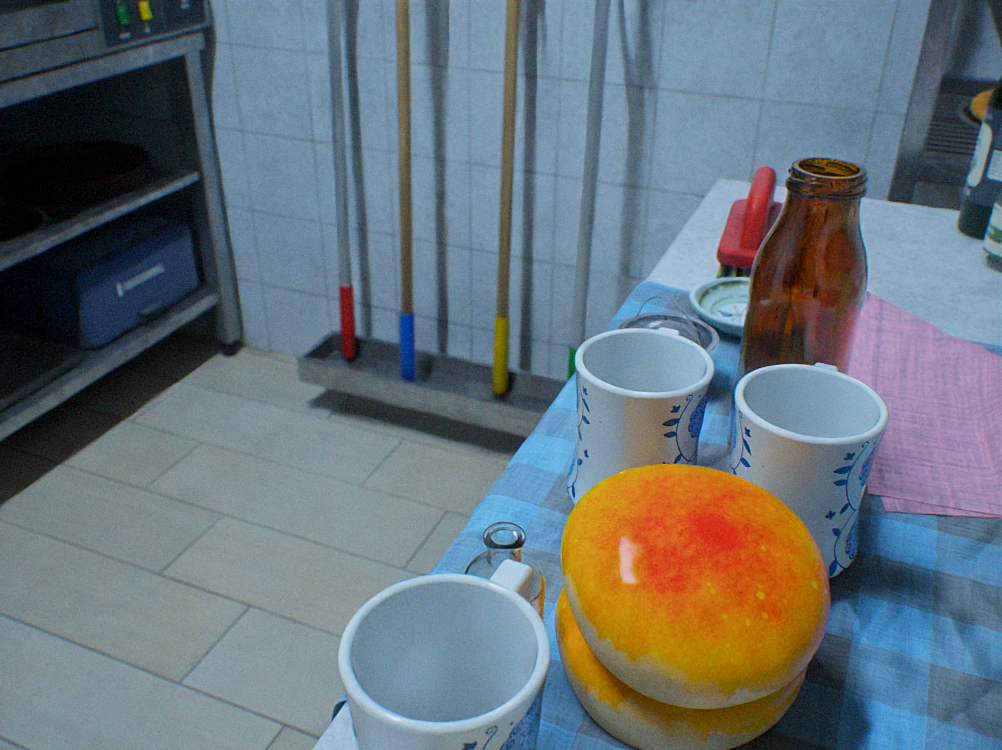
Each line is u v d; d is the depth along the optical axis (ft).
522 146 6.636
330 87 6.652
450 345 7.693
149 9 6.478
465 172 6.908
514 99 6.169
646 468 1.533
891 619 1.713
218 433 7.379
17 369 6.819
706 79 5.933
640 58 6.034
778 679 1.316
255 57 7.164
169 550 6.196
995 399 2.281
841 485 1.622
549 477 2.072
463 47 6.470
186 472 6.936
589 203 5.989
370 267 7.649
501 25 6.294
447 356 7.357
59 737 4.931
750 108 5.909
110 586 5.902
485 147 6.752
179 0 6.709
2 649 5.449
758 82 5.819
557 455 2.145
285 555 6.163
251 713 5.073
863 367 2.491
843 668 1.613
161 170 7.553
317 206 7.577
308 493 6.731
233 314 8.259
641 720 1.416
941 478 2.071
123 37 6.317
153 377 8.109
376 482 6.849
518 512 1.964
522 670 1.262
